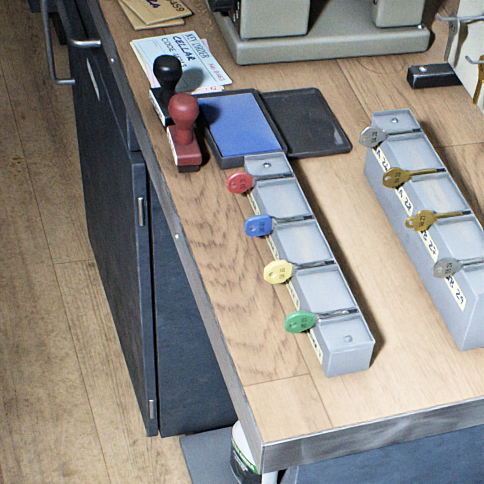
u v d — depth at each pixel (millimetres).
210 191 994
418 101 1153
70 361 1953
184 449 1750
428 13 1278
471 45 1115
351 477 932
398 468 952
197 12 1188
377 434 867
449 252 895
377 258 976
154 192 1331
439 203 932
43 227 2166
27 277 2069
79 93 1669
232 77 1119
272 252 950
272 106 1094
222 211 979
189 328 1564
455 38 1146
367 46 1176
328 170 1047
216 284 916
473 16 1067
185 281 1481
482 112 1122
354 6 1201
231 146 1022
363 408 856
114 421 1884
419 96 1159
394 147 973
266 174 973
